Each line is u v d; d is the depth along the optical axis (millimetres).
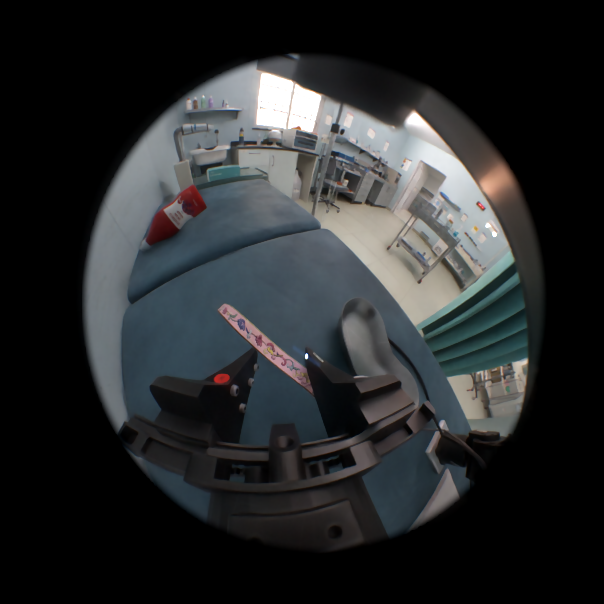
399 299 1392
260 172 663
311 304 226
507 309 238
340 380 70
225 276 210
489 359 331
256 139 1116
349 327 220
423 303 1520
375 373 189
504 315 250
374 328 211
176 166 266
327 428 69
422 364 218
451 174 1701
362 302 213
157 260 179
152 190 240
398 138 1945
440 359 626
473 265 2053
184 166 294
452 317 584
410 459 116
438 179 3886
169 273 185
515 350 211
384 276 1527
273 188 485
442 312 608
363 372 186
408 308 1363
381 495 81
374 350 204
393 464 112
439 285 2048
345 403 55
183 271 207
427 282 1887
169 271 185
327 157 489
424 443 131
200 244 231
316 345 193
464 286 2690
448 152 1374
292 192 1910
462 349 489
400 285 1542
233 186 442
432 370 216
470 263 2113
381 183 2728
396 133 1787
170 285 167
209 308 174
